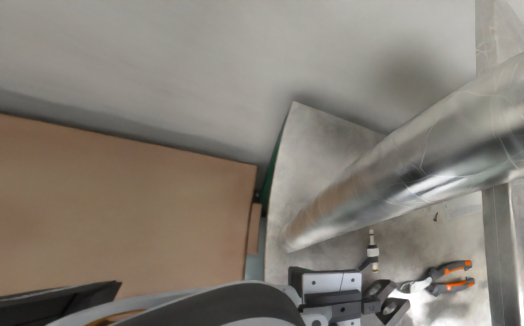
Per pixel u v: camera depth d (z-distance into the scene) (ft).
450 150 0.213
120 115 0.940
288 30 0.627
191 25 0.607
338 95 1.062
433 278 1.503
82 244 0.812
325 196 0.378
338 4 0.589
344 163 1.151
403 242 1.422
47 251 0.786
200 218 0.975
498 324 0.329
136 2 0.578
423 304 1.458
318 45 0.720
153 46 0.668
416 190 0.264
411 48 0.891
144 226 0.877
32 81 0.821
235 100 0.863
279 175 0.829
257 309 0.196
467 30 0.849
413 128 0.235
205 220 0.986
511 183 0.354
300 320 0.255
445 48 0.928
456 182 0.242
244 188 1.153
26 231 0.778
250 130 1.083
